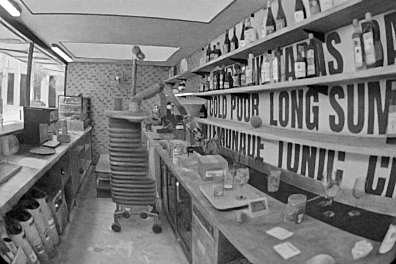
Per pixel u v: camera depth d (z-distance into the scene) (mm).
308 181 1306
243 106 2289
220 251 1064
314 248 624
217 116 2901
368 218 695
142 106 5161
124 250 1680
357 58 910
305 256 586
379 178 798
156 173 3260
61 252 1324
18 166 1297
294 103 1569
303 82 1173
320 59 1341
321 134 1235
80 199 2728
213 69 2744
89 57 4377
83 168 3794
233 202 1234
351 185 972
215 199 1292
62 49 3536
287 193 1294
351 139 955
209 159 1795
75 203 2499
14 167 1243
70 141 2789
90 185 3380
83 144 3863
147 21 2392
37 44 2756
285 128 1642
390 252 309
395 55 803
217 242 1071
